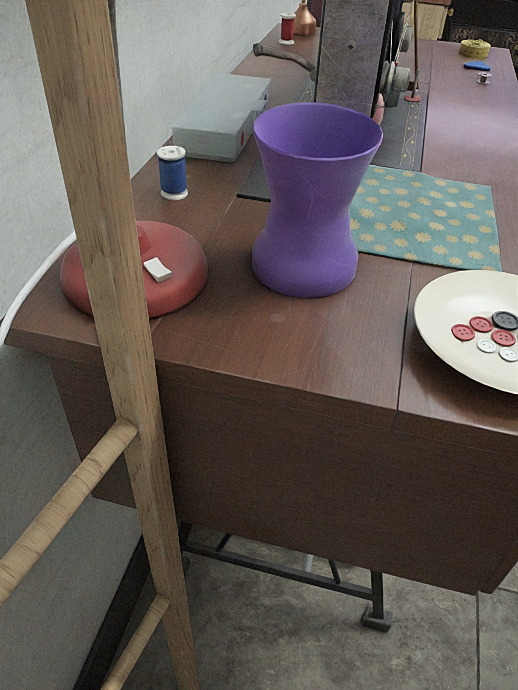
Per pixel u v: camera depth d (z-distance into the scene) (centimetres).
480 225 52.9
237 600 101.5
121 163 27.6
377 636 97.7
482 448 36.7
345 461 41.5
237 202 55.1
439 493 41.2
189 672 78.9
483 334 41.0
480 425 35.5
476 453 37.3
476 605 102.1
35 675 68.3
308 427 39.9
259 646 95.9
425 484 40.9
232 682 91.7
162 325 41.5
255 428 41.6
